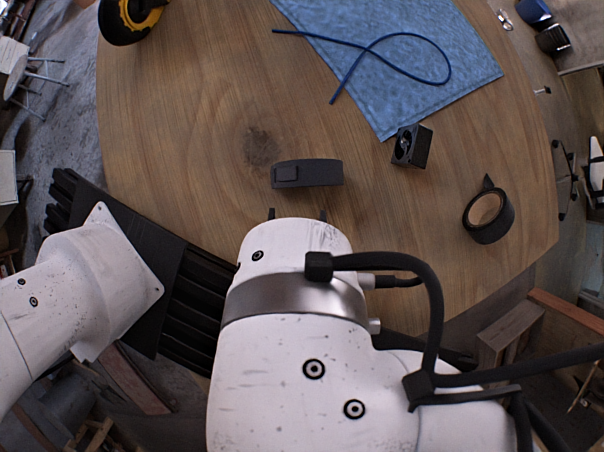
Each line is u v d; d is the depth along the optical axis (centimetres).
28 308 7.9
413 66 25.2
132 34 18.5
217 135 25.7
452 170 28.0
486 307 131.4
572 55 73.4
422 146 22.6
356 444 5.6
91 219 20.9
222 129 25.6
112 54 22.1
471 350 136.6
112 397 126.0
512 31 101.2
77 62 87.3
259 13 23.3
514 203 29.5
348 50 24.6
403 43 24.6
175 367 122.9
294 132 26.2
